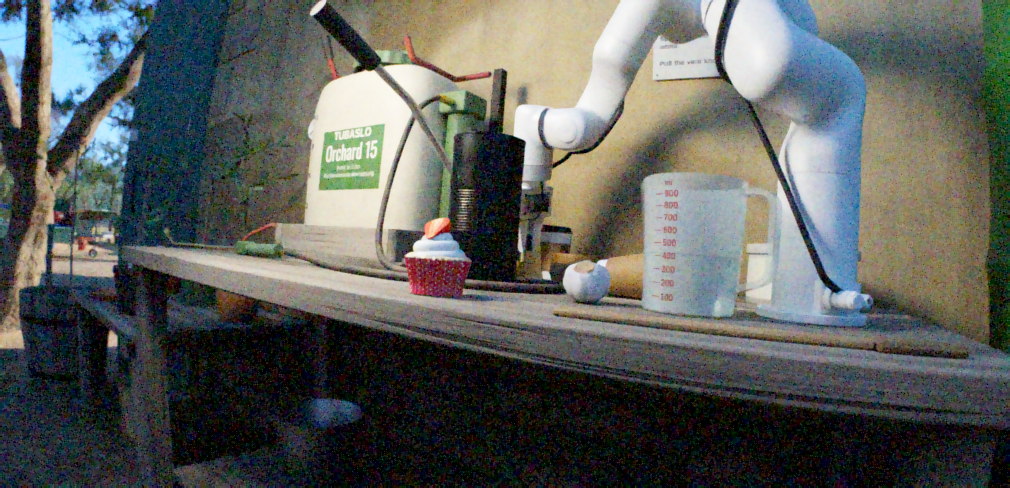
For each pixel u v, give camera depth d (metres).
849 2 0.790
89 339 1.464
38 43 1.898
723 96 0.924
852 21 0.789
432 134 0.842
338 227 0.957
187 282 1.493
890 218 0.763
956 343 0.334
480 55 1.231
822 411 0.266
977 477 0.229
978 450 0.231
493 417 1.177
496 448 0.818
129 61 2.714
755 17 0.448
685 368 0.311
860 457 0.685
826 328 0.421
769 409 0.863
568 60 1.103
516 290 0.603
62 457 1.142
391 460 1.221
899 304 0.750
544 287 0.618
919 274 0.733
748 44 0.455
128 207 2.007
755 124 0.501
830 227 0.455
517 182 0.651
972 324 0.675
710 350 0.304
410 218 0.944
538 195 0.908
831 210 0.454
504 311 0.409
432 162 0.974
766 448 0.863
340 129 1.004
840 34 0.803
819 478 0.805
